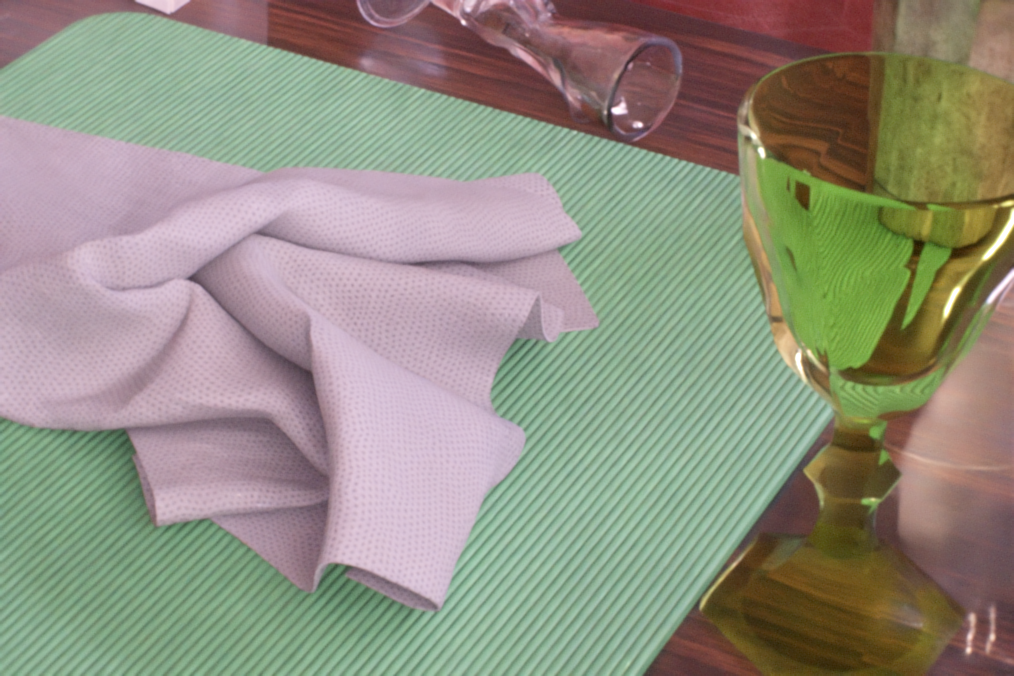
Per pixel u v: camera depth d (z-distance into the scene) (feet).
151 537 2.578
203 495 2.576
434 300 2.752
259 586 2.523
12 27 3.510
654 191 3.202
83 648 2.433
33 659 2.416
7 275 2.672
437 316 2.761
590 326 2.932
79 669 2.408
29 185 3.104
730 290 3.020
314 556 2.555
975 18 2.958
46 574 2.521
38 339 2.698
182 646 2.443
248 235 2.769
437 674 2.429
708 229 3.133
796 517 2.686
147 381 2.650
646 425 2.784
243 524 2.595
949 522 2.693
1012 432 2.836
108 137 3.243
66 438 2.708
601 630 2.495
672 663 2.483
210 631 2.463
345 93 3.372
